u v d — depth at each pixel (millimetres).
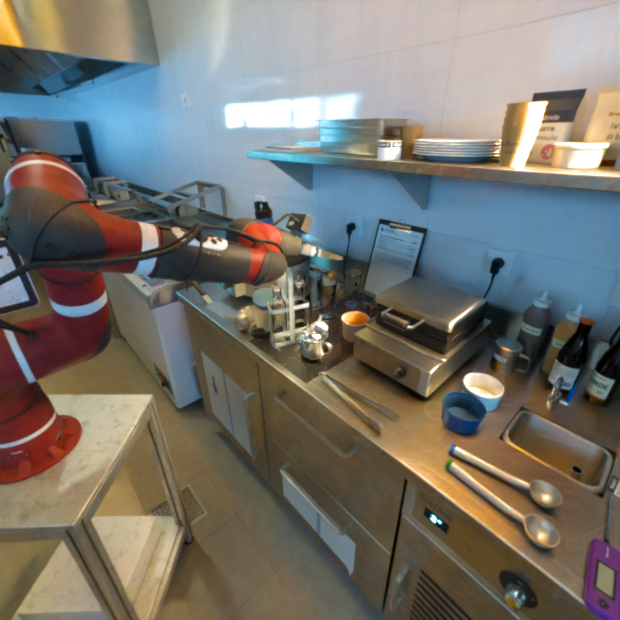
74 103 4504
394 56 1185
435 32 1068
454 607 801
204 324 1440
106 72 2776
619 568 552
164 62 2392
